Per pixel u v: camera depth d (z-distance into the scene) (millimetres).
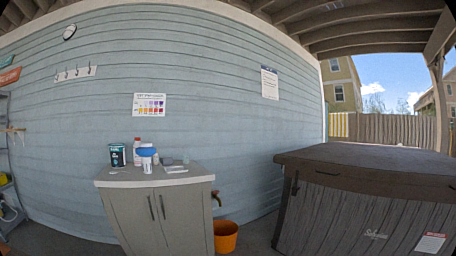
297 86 1978
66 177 527
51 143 424
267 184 1688
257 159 1572
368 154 711
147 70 955
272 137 1684
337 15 951
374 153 691
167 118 1076
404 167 234
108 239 698
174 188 708
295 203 907
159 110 1034
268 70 1623
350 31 1088
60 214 352
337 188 610
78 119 640
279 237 984
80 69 570
